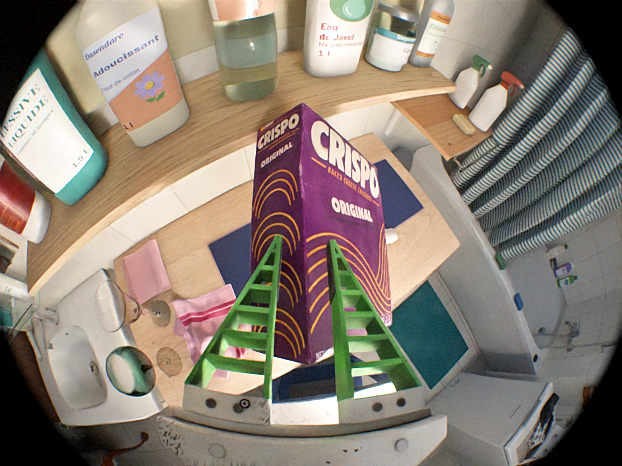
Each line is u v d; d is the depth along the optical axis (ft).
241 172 1.849
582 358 1.111
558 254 2.769
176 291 1.557
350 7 0.561
